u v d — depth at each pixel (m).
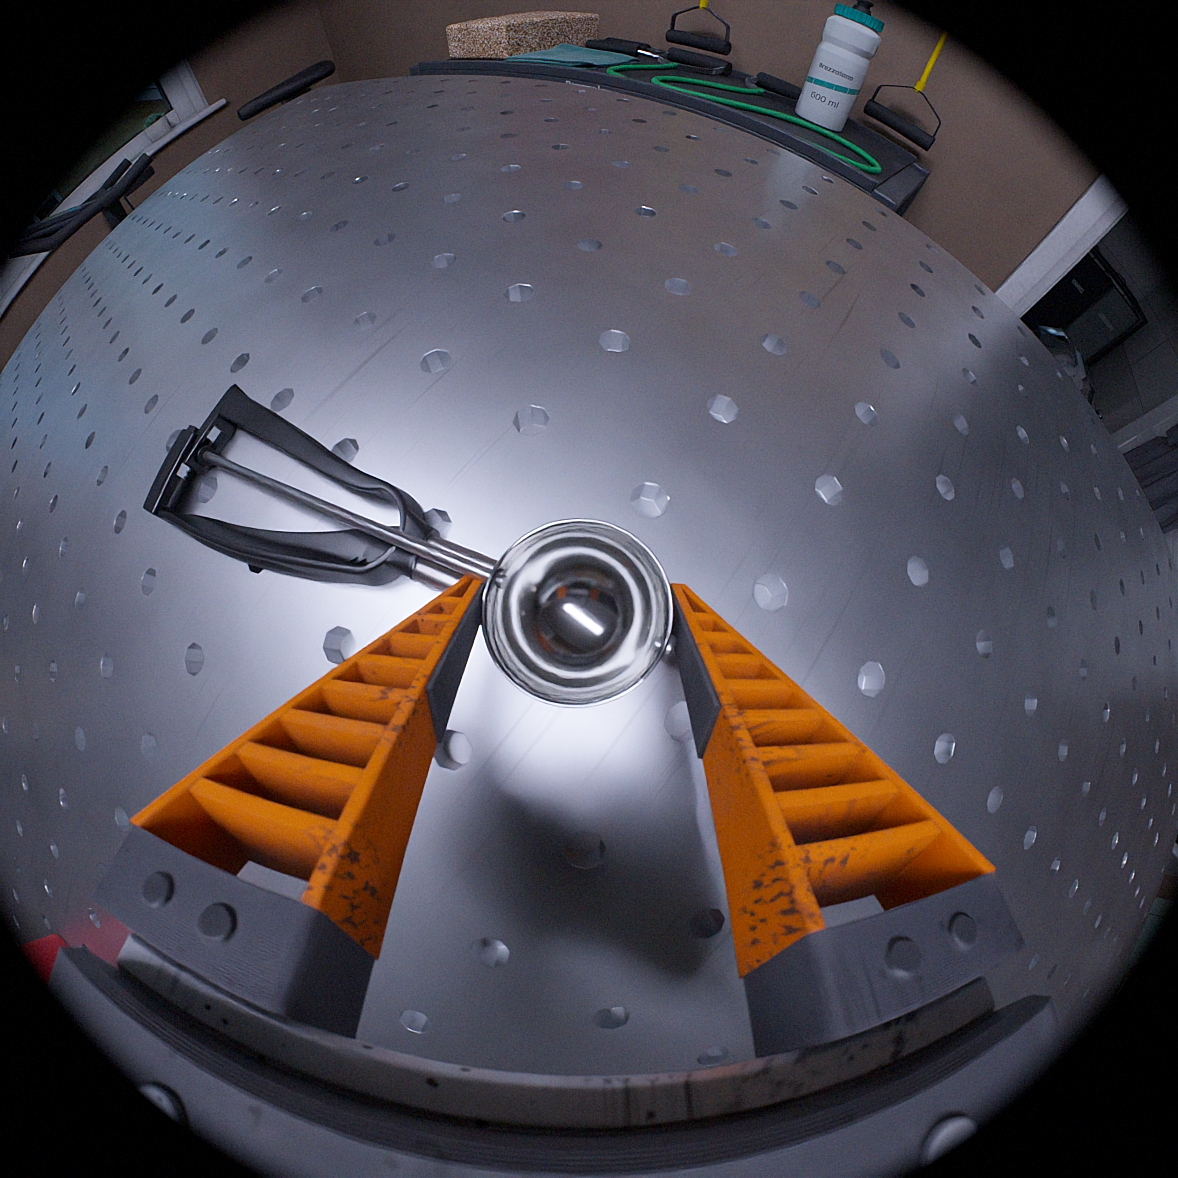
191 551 0.129
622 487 0.138
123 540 0.128
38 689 0.109
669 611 0.095
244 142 0.236
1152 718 0.126
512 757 0.120
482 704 0.123
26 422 0.145
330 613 0.126
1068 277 0.827
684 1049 0.098
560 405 0.144
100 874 0.093
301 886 0.107
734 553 0.135
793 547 0.136
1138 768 0.118
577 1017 0.101
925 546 0.139
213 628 0.123
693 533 0.136
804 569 0.135
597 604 0.120
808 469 0.143
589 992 0.104
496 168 0.183
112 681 0.115
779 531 0.137
